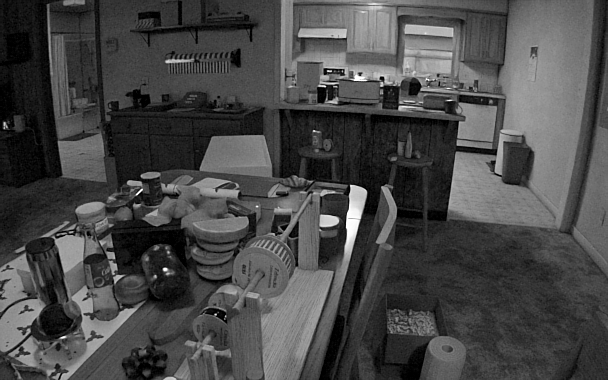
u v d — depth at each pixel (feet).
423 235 8.671
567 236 9.334
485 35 17.249
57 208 10.525
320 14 18.836
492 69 18.585
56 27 21.308
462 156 17.688
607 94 7.331
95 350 2.097
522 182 13.994
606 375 1.410
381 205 3.431
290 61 11.607
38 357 1.955
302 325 2.417
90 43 23.312
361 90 9.825
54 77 19.845
